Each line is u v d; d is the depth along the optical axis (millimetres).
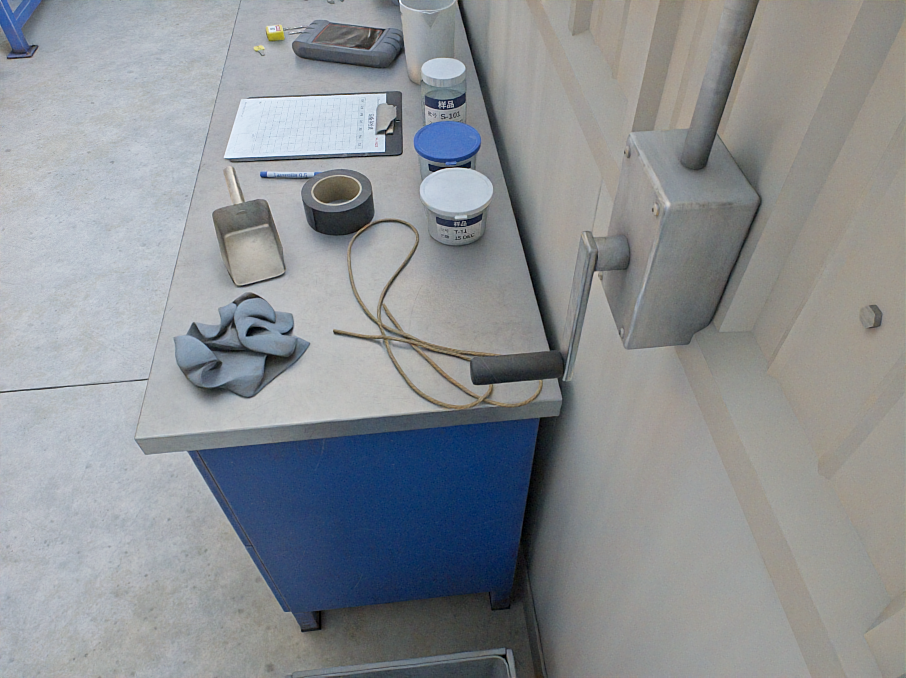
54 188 2578
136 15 3589
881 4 285
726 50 344
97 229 2414
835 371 355
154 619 1513
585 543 897
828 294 355
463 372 896
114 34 3442
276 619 1513
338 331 939
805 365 382
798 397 392
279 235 1082
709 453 486
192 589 1558
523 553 1477
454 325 951
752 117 415
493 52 1301
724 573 478
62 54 3305
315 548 1172
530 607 1409
